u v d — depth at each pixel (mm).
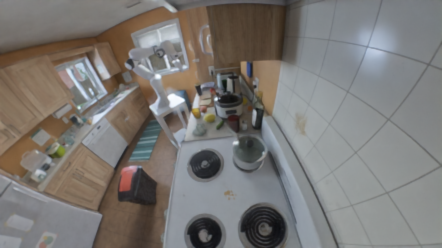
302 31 270
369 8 77
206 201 463
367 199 129
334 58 196
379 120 119
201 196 483
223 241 324
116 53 1763
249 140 531
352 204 163
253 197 457
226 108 802
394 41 65
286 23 329
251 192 477
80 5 464
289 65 399
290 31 326
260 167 569
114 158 1509
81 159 933
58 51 670
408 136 70
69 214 524
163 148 1894
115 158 1530
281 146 488
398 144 85
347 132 197
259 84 834
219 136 780
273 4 292
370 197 124
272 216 371
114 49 1694
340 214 191
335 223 199
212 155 655
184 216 410
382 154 113
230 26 351
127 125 1969
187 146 739
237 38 384
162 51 756
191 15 939
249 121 868
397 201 71
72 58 1022
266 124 628
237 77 1067
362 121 156
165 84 2489
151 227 924
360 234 118
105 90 1847
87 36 1170
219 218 400
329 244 174
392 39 66
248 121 869
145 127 2449
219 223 382
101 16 871
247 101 1102
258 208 406
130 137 2014
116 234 787
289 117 477
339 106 214
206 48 1219
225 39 385
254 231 337
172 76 2382
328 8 154
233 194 479
